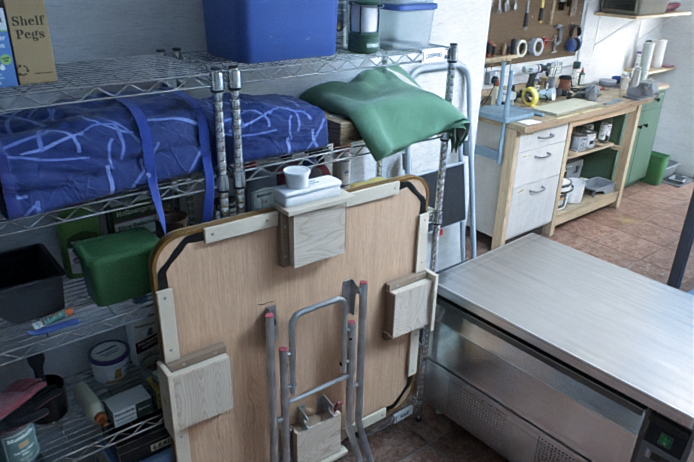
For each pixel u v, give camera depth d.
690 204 2.892
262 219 1.647
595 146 4.597
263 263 1.716
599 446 1.962
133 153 1.411
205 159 1.554
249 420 1.893
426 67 2.427
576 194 4.455
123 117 1.418
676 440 1.770
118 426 1.682
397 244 2.019
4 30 1.244
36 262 1.679
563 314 2.167
